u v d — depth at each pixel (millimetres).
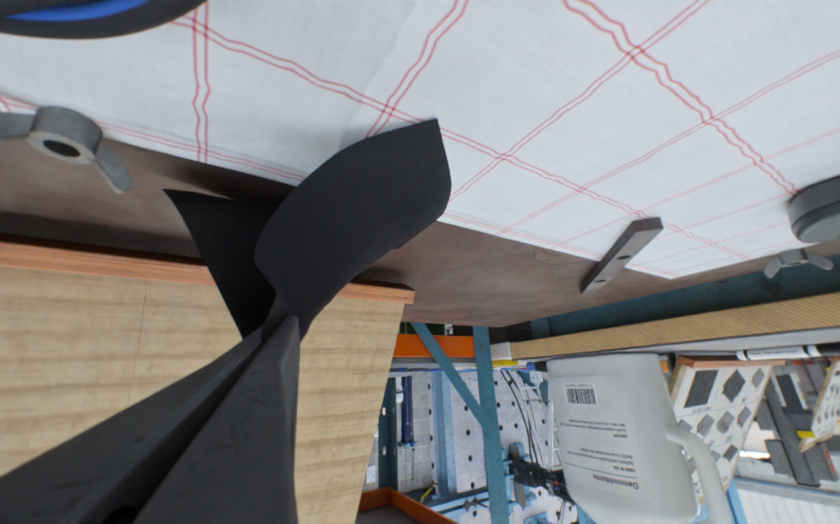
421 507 754
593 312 518
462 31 87
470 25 86
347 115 113
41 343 184
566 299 409
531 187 162
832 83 109
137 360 206
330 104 108
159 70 95
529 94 108
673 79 105
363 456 303
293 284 122
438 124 118
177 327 212
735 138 133
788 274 345
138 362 207
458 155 136
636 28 89
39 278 178
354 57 93
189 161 134
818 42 95
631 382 458
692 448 414
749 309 341
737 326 348
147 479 52
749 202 185
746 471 6359
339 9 81
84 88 99
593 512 471
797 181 167
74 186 147
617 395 461
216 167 139
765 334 329
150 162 134
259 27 85
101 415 203
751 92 111
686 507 416
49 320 183
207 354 224
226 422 58
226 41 88
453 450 5204
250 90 102
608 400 466
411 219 154
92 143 110
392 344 292
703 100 114
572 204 179
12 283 173
